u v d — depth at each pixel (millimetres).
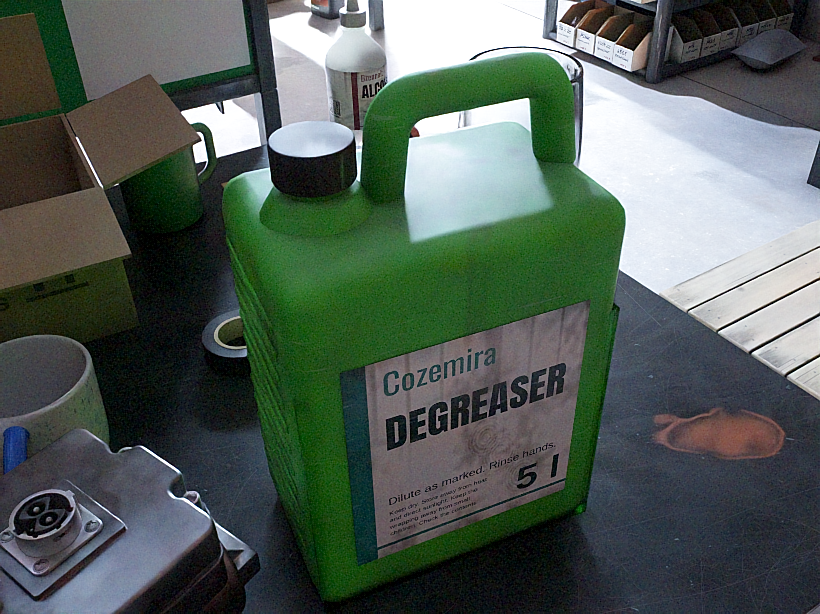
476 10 4330
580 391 461
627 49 3444
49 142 755
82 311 677
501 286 390
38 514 361
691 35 3570
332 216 376
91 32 939
